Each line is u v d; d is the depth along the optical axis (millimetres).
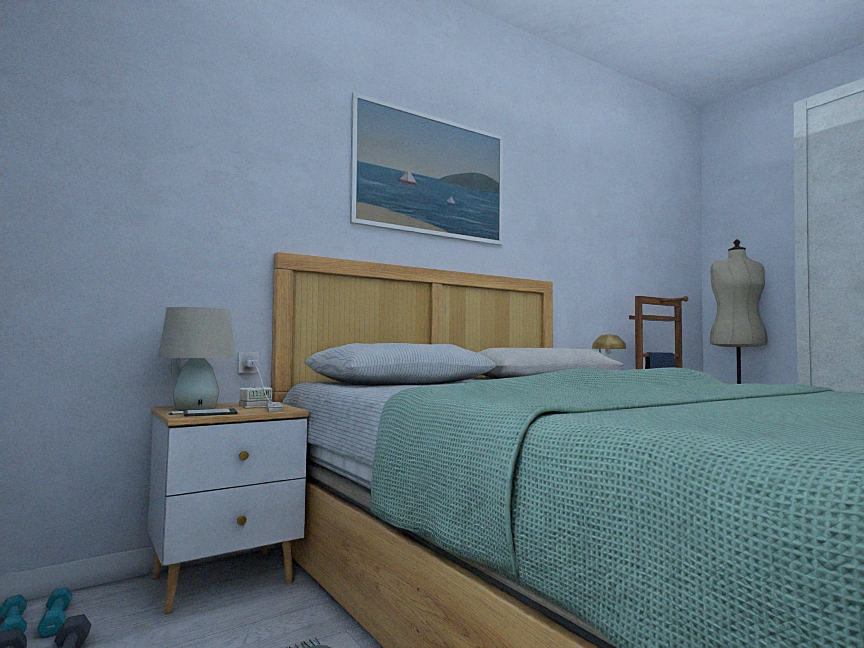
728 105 3941
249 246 2235
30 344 1836
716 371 3935
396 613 1412
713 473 720
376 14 2603
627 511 823
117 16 2012
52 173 1886
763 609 656
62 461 1873
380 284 2518
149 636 1572
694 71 3592
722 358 3903
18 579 1795
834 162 2875
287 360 2244
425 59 2749
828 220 2885
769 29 3148
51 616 1586
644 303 3312
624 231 3576
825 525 607
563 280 3247
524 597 1050
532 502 980
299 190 2360
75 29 1941
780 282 3608
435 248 2744
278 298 2232
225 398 2163
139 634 1584
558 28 3115
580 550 889
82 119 1939
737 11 2981
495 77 3002
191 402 1886
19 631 1492
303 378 2299
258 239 2256
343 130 2486
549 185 3208
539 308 3075
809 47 3337
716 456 735
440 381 2145
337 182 2460
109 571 1927
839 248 2840
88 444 1913
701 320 4028
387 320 2532
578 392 1599
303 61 2393
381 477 1372
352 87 2519
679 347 3486
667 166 3857
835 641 606
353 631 1590
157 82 2073
